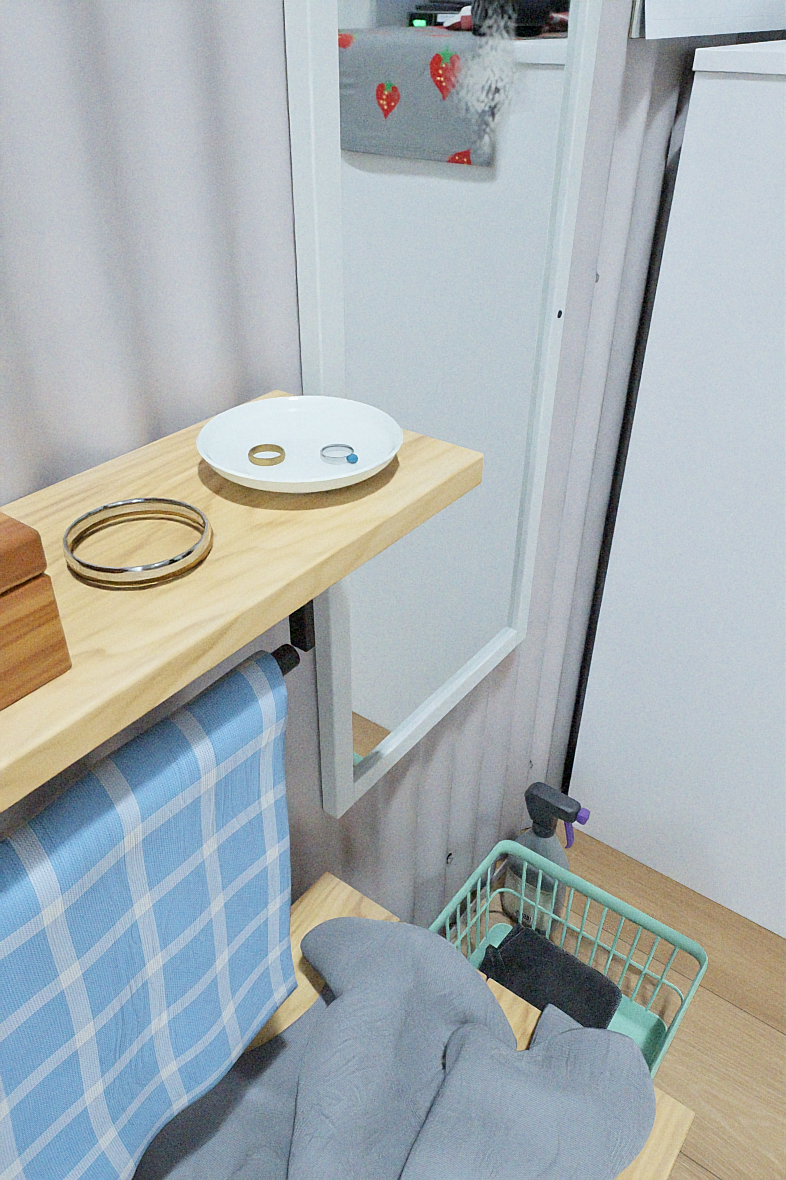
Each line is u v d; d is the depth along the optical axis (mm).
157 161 472
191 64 455
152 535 426
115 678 337
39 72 400
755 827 1261
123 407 495
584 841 1472
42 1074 395
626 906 1137
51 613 323
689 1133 1095
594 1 708
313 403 521
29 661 323
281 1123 647
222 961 489
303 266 559
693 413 1044
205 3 455
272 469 476
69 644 354
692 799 1309
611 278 985
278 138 525
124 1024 433
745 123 879
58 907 362
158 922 428
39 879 352
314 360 590
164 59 449
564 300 848
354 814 936
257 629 388
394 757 892
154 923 426
